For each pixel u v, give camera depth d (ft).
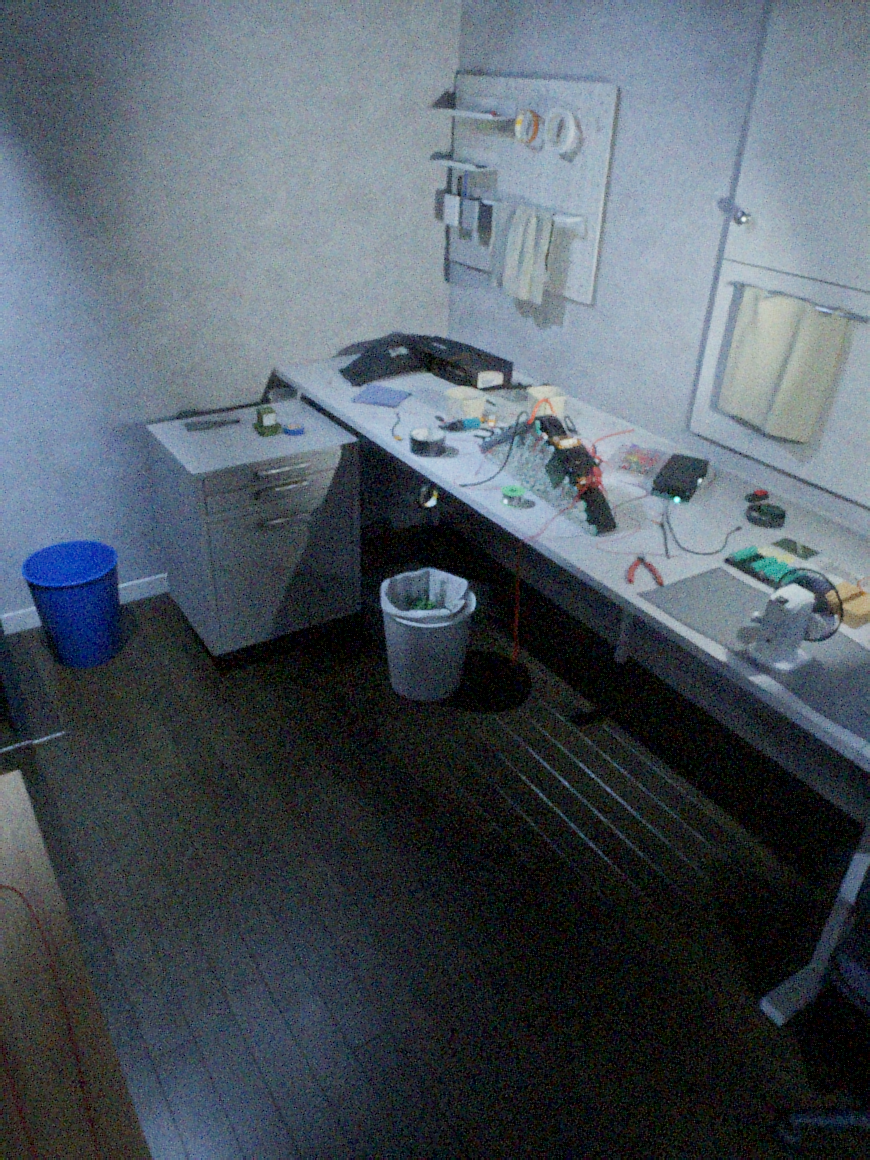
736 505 6.825
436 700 8.479
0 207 7.470
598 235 8.002
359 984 5.858
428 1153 4.966
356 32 8.412
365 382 9.072
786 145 6.228
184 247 8.443
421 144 9.289
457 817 7.177
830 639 5.239
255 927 6.216
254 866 6.682
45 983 3.101
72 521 9.069
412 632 7.978
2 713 8.124
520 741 8.004
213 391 9.268
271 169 8.558
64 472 8.794
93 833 6.916
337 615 9.133
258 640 8.712
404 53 8.755
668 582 5.774
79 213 7.818
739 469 7.403
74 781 7.399
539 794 7.430
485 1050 5.493
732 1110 5.222
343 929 6.224
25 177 7.470
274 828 7.016
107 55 7.395
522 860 6.810
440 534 11.445
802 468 6.800
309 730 8.047
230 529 7.962
